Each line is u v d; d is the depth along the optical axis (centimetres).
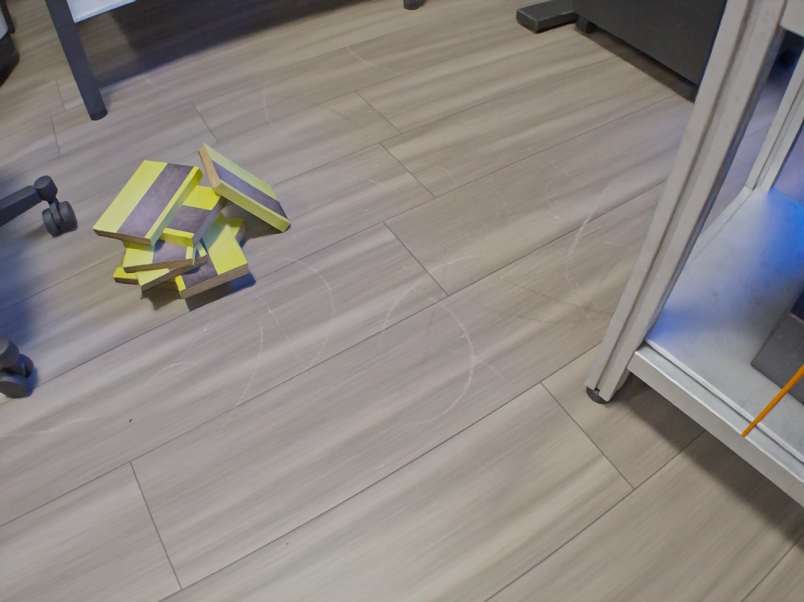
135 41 147.1
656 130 116.3
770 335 61.0
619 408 76.9
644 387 78.8
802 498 56.0
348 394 79.3
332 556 65.6
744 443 59.4
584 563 64.2
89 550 65.1
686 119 119.1
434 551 65.8
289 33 144.4
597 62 133.6
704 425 63.2
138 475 71.7
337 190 105.0
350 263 94.0
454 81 127.5
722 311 68.2
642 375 67.3
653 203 102.1
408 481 71.4
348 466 72.8
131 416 77.1
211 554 65.5
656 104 122.5
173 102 125.8
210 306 89.0
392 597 62.5
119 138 118.0
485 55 135.0
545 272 92.2
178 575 63.7
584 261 93.6
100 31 153.4
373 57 134.9
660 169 108.2
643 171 107.8
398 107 121.2
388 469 72.5
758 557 62.9
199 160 111.8
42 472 71.4
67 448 73.8
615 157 110.4
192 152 113.6
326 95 124.8
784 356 58.5
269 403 78.5
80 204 105.1
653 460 72.0
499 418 76.6
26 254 97.2
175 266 84.6
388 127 116.8
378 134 115.3
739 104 40.7
